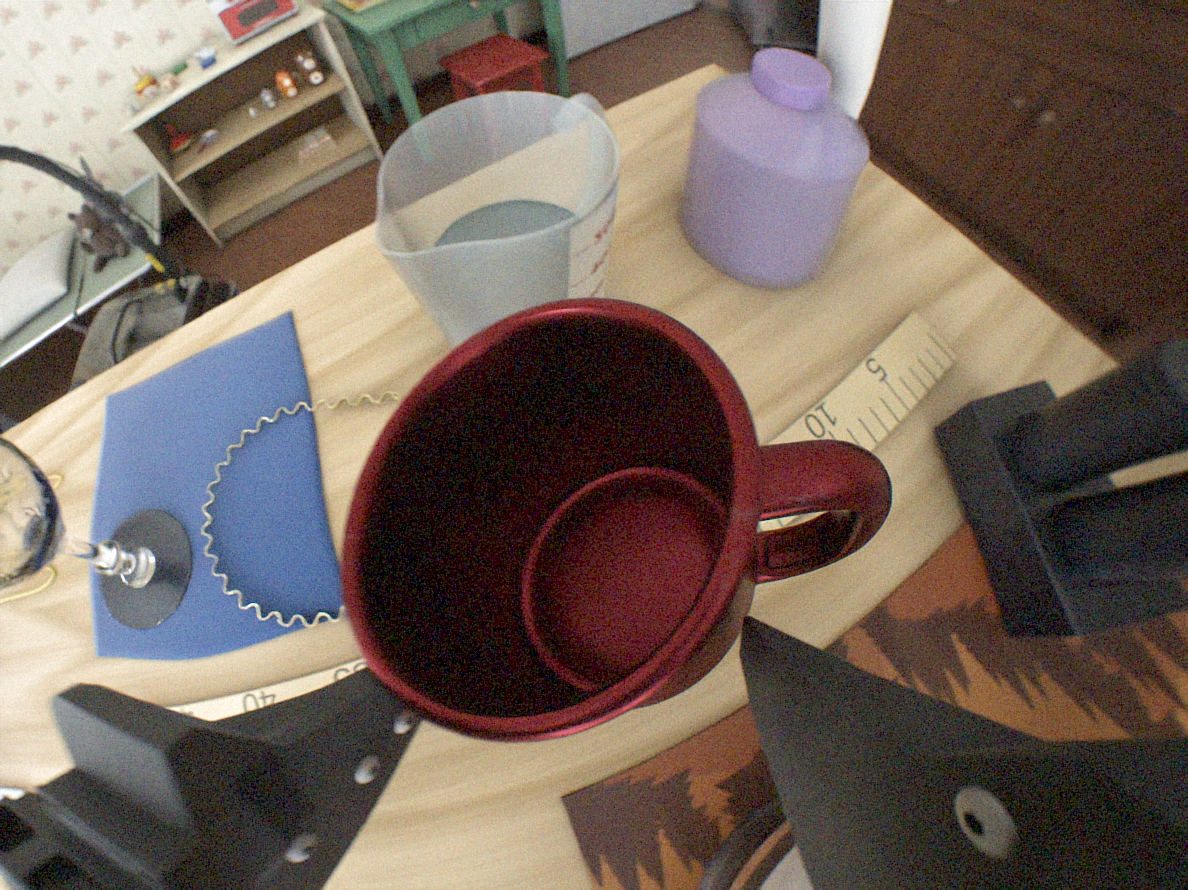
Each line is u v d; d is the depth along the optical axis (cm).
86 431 35.5
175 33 145.4
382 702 7.9
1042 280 38.9
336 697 7.6
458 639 10.4
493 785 13.7
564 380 11.3
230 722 6.8
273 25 134.1
